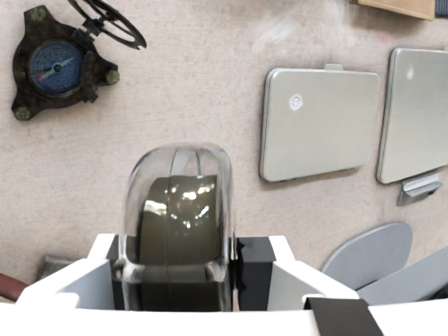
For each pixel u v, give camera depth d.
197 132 0.397
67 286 0.087
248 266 0.105
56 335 0.061
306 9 0.417
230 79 0.397
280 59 0.420
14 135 0.308
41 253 0.351
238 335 0.064
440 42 0.564
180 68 0.366
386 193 0.602
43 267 0.345
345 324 0.064
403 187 0.612
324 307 0.071
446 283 0.515
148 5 0.331
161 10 0.339
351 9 0.450
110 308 0.104
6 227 0.326
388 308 0.072
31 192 0.330
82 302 0.093
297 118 0.440
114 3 0.316
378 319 0.068
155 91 0.361
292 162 0.457
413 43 0.529
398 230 0.642
